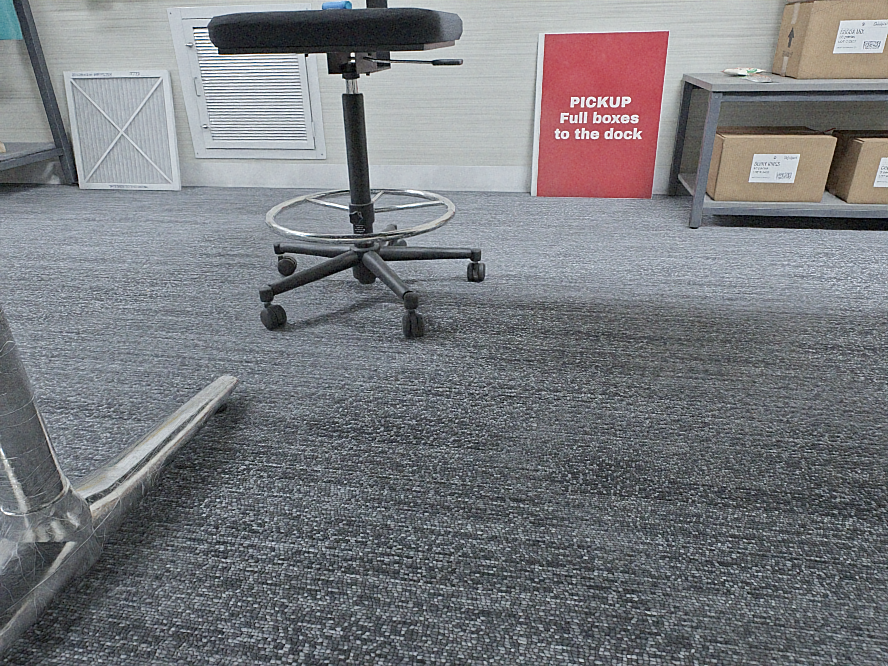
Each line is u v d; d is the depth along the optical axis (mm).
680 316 1427
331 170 2662
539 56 2316
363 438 1025
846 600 717
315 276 1464
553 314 1453
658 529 825
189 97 2624
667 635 681
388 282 1411
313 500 891
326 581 759
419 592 741
